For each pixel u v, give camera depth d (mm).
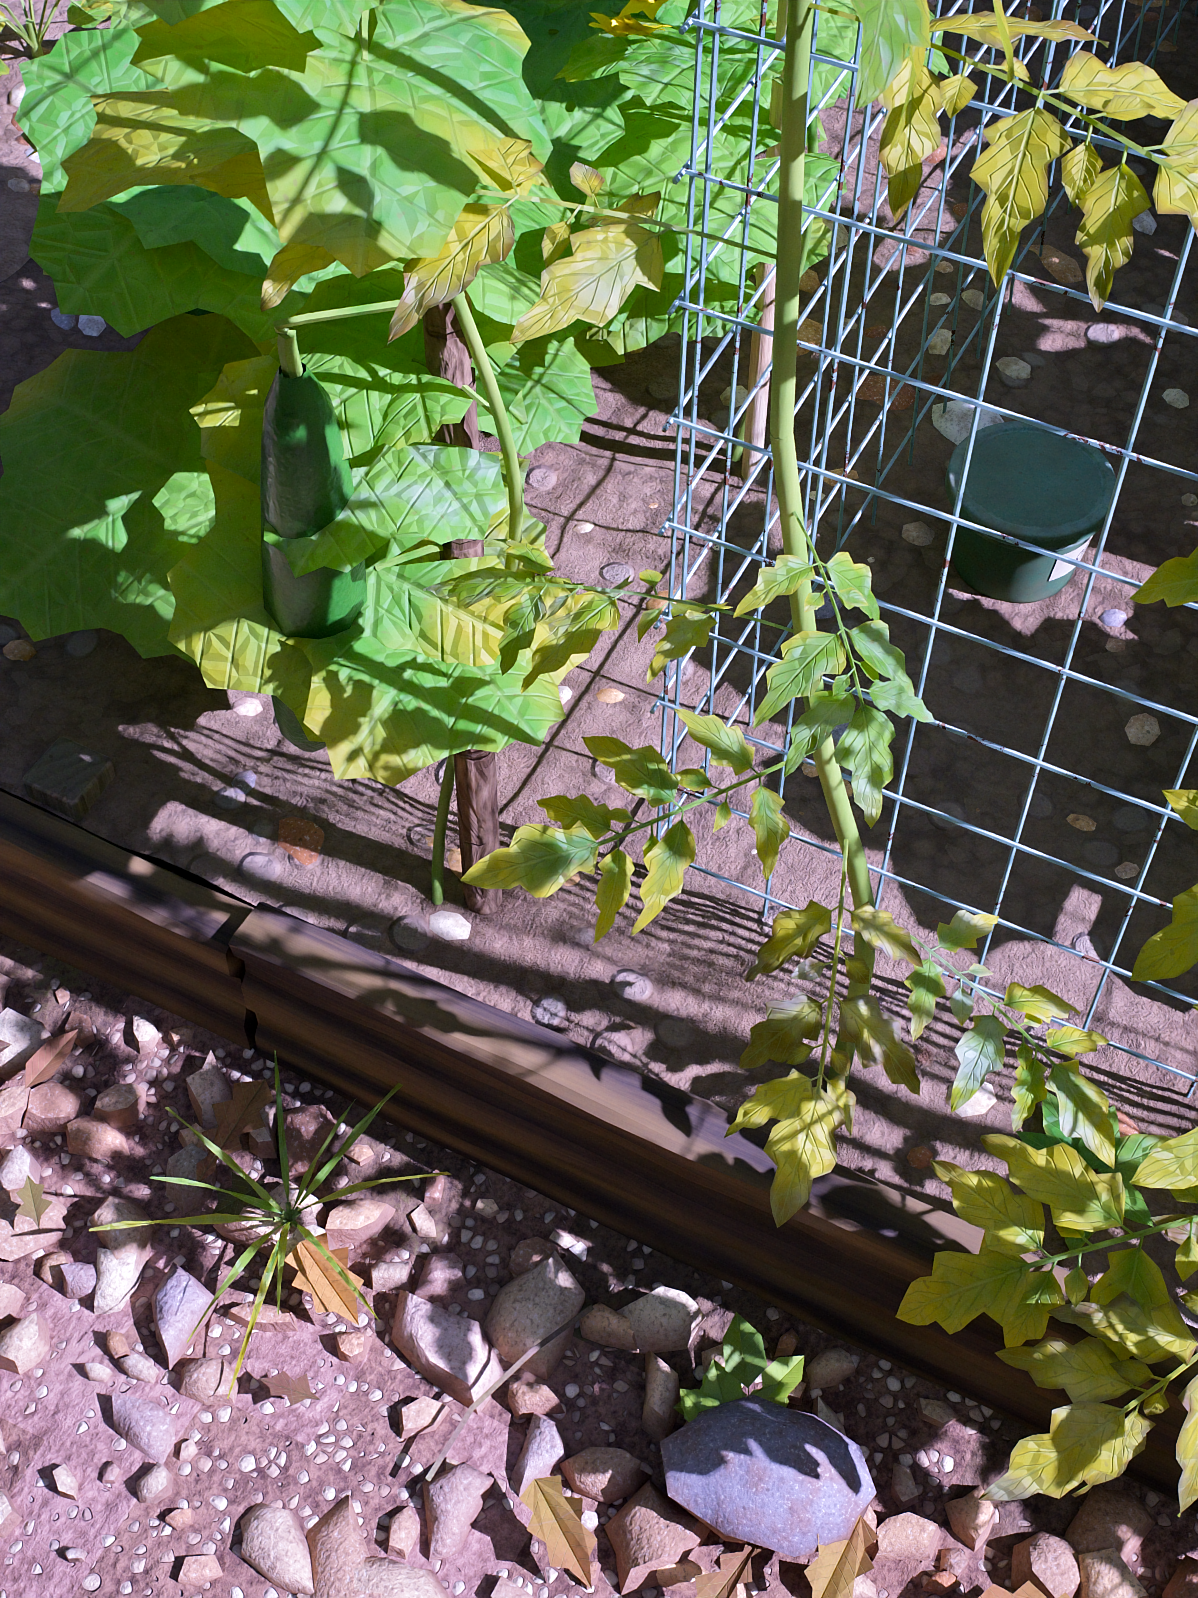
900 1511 851
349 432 681
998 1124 858
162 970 964
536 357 1026
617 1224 910
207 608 741
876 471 1046
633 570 1058
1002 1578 834
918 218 954
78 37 781
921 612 1039
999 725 998
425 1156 942
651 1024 882
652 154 916
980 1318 821
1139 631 1028
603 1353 892
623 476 1096
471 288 658
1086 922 919
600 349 1060
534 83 1011
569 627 641
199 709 995
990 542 1008
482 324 687
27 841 937
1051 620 1032
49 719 987
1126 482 1108
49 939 989
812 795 960
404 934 912
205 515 885
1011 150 451
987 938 847
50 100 763
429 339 672
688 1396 848
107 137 638
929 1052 882
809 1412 873
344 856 935
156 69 506
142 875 928
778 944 705
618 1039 876
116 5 926
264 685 742
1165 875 933
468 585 669
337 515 692
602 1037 878
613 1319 888
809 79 712
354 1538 825
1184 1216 711
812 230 1034
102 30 782
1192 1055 875
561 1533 818
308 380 656
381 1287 905
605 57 891
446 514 694
